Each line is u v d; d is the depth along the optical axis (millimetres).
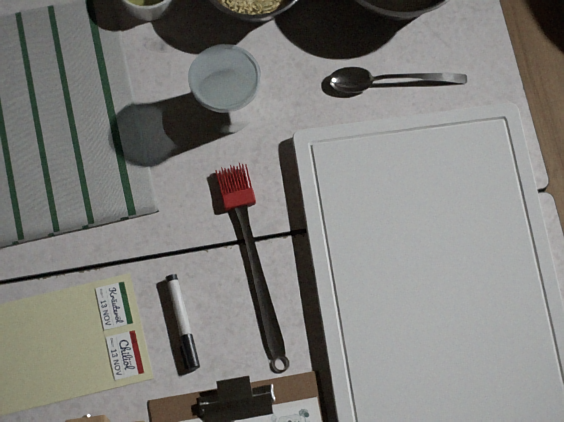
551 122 2487
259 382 1552
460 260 1591
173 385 1553
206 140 1666
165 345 1570
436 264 1589
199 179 1647
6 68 1692
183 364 1562
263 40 1718
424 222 1608
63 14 1721
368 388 1534
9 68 1692
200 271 1604
